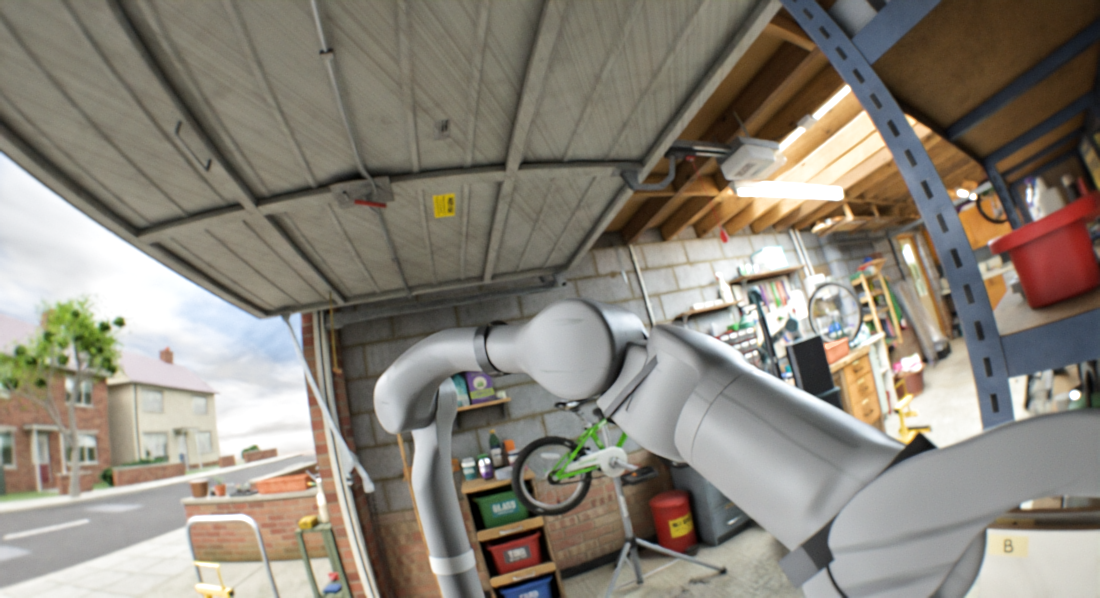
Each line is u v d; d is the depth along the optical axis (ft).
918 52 0.872
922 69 0.969
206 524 8.029
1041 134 1.334
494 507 5.812
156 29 1.106
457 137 3.337
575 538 7.106
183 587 5.524
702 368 0.580
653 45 2.640
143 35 1.089
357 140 2.922
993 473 0.165
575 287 8.876
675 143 4.770
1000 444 0.169
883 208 11.791
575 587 6.302
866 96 0.911
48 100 0.880
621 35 2.469
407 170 3.605
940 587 0.172
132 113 1.496
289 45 1.772
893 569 0.206
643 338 0.845
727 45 2.681
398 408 1.080
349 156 3.098
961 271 0.724
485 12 2.048
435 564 1.016
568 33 2.408
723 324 9.688
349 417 6.689
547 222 5.711
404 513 6.442
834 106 5.344
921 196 0.819
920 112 1.304
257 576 7.172
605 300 8.973
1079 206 0.383
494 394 7.673
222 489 8.817
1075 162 1.849
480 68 2.551
